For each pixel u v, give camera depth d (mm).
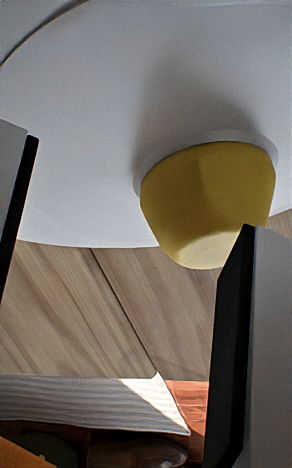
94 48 139
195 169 153
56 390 2342
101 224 186
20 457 1311
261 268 135
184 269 348
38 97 149
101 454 2455
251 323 130
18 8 135
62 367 433
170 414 2269
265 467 116
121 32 137
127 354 408
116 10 134
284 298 133
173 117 151
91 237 195
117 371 422
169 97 147
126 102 148
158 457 2403
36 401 2420
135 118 151
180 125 152
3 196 126
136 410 2308
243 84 146
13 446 1310
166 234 159
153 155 157
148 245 209
